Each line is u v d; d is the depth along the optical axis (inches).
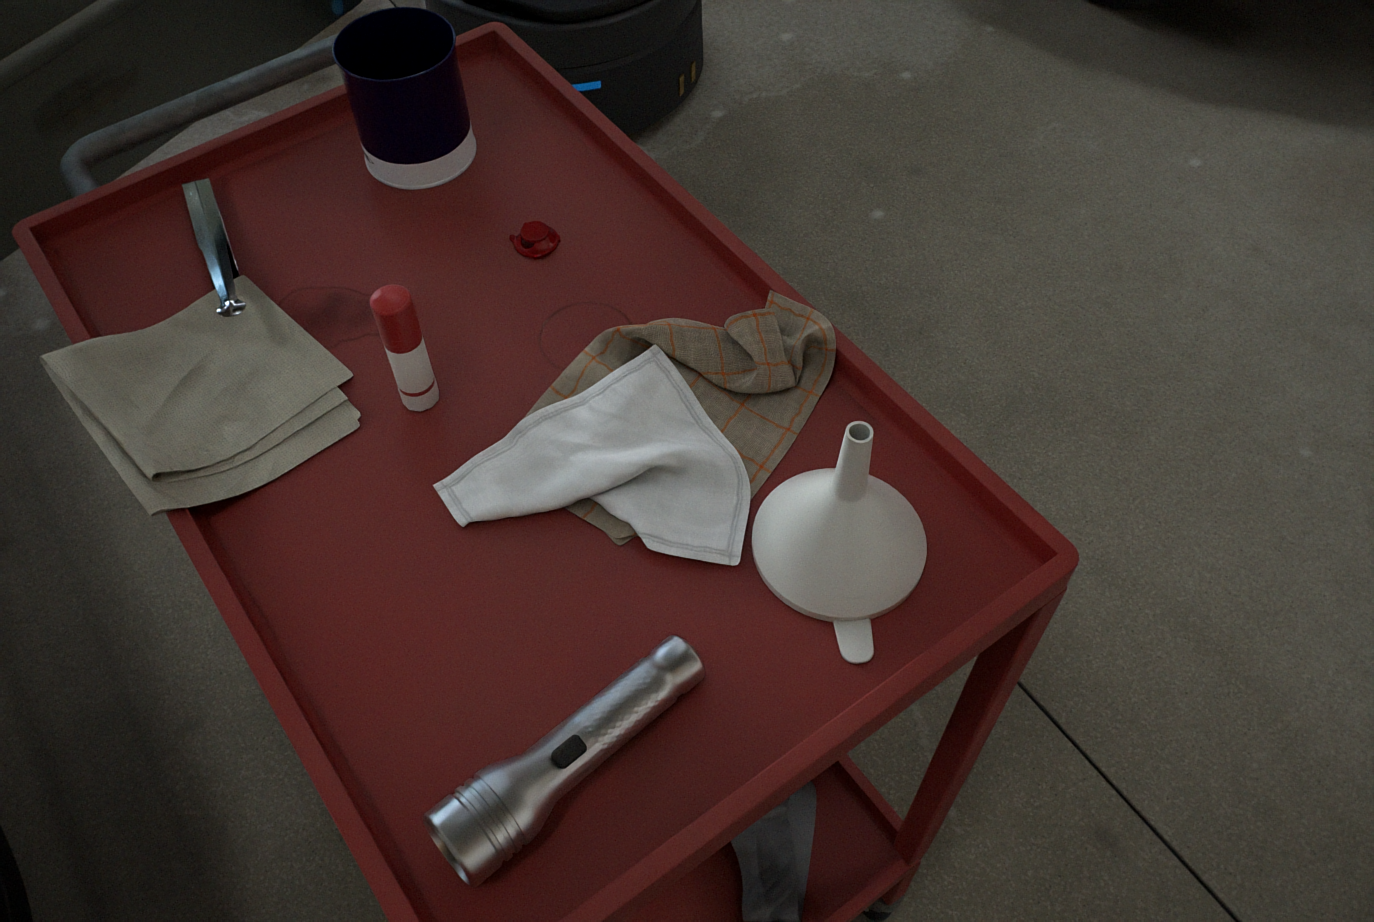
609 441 28.70
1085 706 58.03
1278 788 55.38
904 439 29.12
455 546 27.64
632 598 26.70
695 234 33.42
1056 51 89.45
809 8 93.50
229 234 34.14
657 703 24.18
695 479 28.22
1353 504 64.66
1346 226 77.53
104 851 54.89
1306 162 81.35
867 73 88.38
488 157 35.90
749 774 24.20
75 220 33.99
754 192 80.82
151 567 64.04
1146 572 62.43
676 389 29.31
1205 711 57.73
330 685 25.60
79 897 53.66
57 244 34.00
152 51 62.34
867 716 23.98
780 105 86.36
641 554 27.39
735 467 28.26
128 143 36.40
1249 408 68.77
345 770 24.41
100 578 63.70
